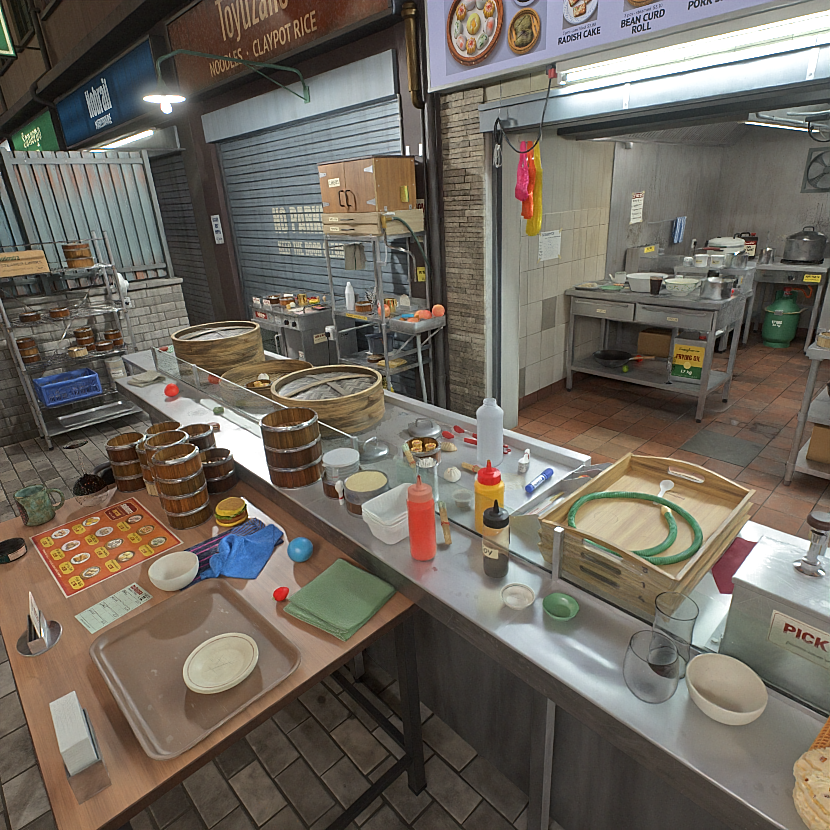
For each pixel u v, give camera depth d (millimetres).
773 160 5617
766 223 5827
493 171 3225
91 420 4329
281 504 1694
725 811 796
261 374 2652
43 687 1118
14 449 4207
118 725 1025
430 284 3753
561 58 2522
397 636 1394
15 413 4265
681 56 2211
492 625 1104
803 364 5062
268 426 1615
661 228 5346
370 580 1343
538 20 2551
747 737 854
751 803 764
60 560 1525
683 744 849
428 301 3799
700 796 822
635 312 4064
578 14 2412
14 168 4000
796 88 2155
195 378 2572
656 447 3647
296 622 1251
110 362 4350
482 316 3532
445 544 1367
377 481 1515
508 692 1416
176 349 2733
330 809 1595
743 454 3486
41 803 1655
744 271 3805
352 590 1314
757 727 869
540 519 1236
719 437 3733
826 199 5399
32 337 4221
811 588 894
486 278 3438
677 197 5424
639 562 1072
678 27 2148
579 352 4841
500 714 1475
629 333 5141
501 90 2956
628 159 4599
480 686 1505
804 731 858
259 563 1460
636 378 4244
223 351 2689
